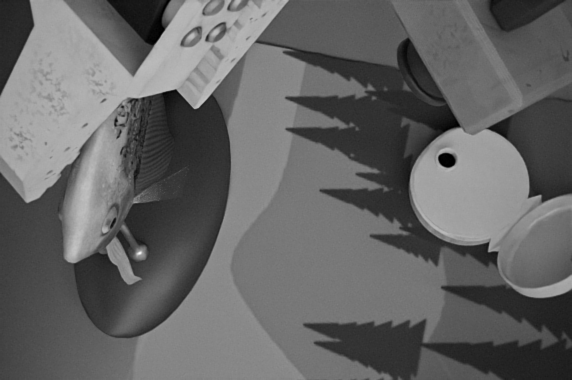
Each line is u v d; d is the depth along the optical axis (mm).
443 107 478
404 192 471
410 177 465
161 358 458
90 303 459
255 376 456
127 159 358
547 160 473
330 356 458
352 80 480
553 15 286
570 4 488
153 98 411
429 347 459
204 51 318
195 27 304
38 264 465
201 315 461
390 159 473
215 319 461
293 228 468
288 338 459
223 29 313
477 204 458
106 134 348
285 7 488
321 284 463
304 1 488
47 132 329
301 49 484
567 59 282
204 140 471
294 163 473
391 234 467
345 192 471
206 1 297
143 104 372
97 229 353
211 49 368
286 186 471
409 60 288
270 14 363
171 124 473
